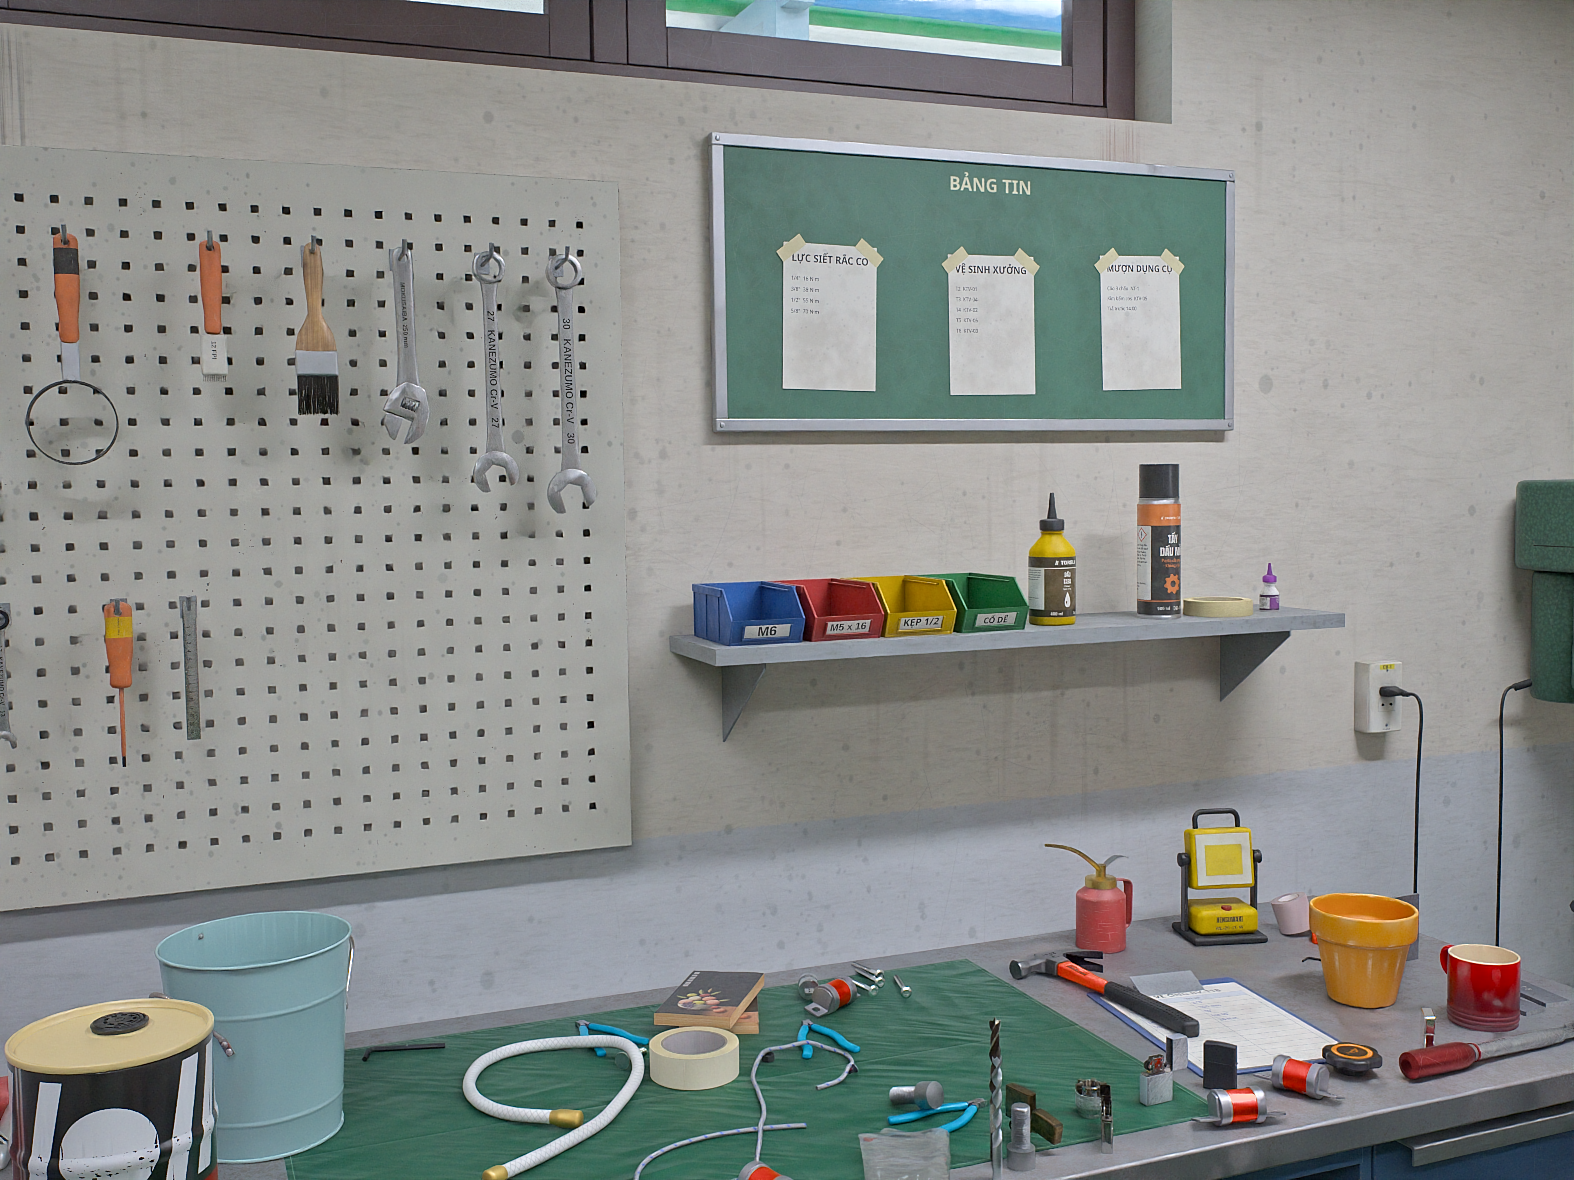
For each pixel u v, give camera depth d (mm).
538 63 2184
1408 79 2640
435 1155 1679
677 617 2204
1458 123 2687
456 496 2045
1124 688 2495
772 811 2277
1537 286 2777
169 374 1905
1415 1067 1837
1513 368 2767
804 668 2283
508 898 2136
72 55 1874
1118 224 2422
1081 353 2410
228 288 1925
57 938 1924
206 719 1945
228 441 1936
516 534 2078
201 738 1944
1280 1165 1714
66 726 1885
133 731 1914
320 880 2040
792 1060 1937
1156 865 2539
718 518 2219
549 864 2155
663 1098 1824
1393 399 2668
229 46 1939
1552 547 2639
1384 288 2647
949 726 2379
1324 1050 1885
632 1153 1677
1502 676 2799
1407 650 2712
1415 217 2663
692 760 2225
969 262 2326
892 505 2321
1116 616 2396
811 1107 1792
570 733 2122
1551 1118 1898
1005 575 2401
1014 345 2363
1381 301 2646
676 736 2214
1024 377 2373
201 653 1938
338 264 1973
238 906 2003
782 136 2222
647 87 2143
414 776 2046
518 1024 2079
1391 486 2678
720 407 2189
